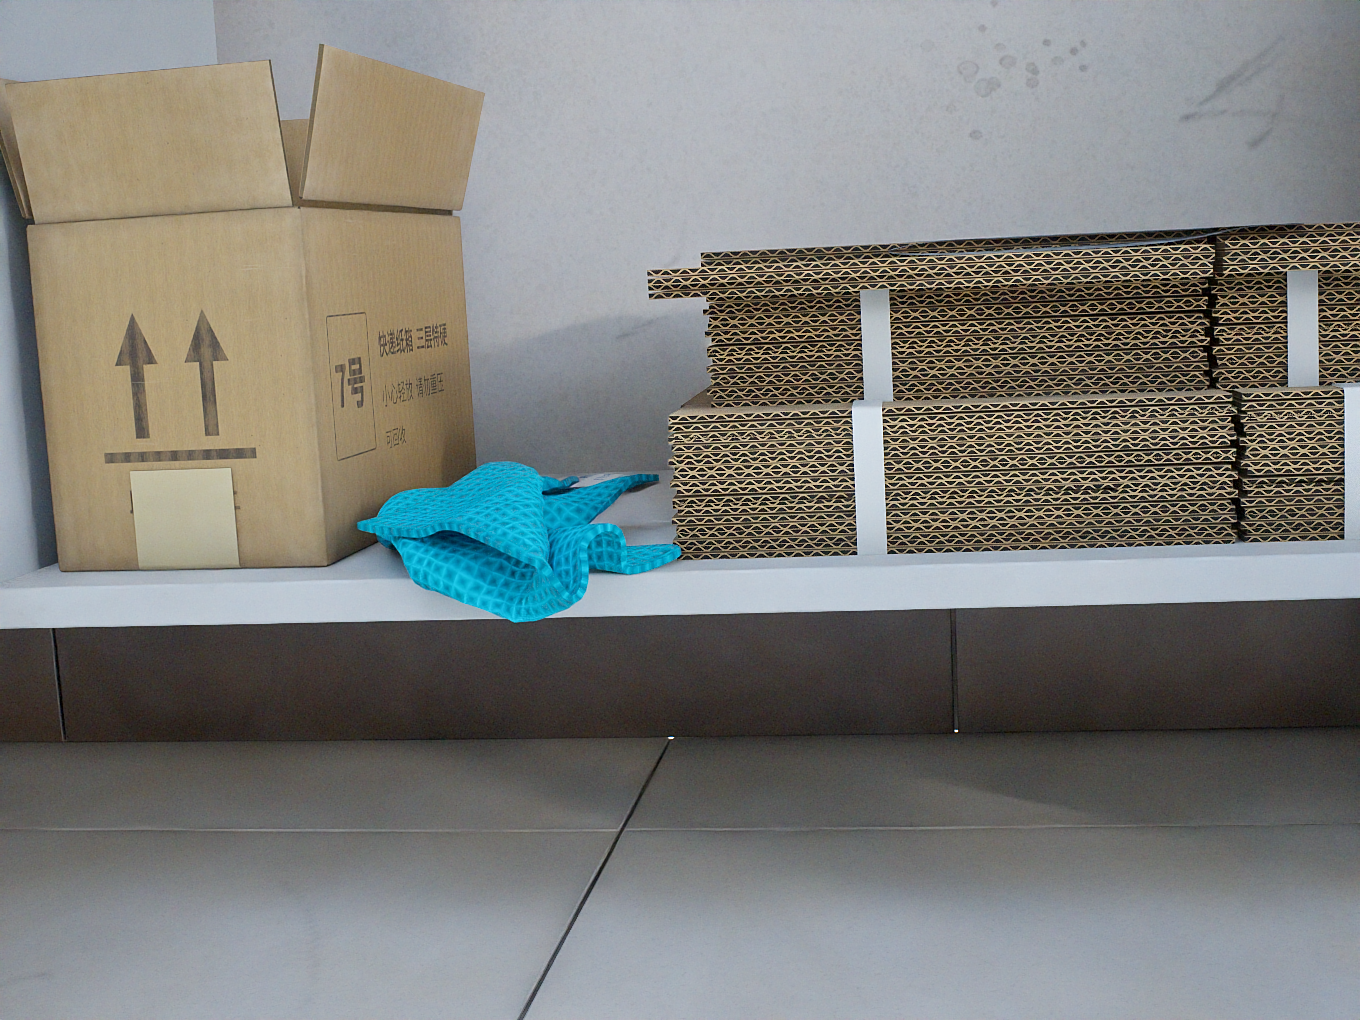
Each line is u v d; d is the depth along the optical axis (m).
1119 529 0.699
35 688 1.178
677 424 0.717
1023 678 1.080
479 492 0.747
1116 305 0.710
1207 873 0.824
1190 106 1.024
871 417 0.704
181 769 1.101
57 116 0.735
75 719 1.177
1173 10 1.018
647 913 0.814
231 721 1.160
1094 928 0.765
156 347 0.751
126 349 0.754
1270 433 0.686
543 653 1.122
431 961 0.769
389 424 0.832
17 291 0.781
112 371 0.757
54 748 1.166
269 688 1.153
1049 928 0.768
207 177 0.734
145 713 1.168
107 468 0.764
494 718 1.133
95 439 0.763
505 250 1.095
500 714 1.132
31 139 0.741
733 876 0.857
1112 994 0.696
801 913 0.804
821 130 1.057
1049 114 1.037
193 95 0.722
